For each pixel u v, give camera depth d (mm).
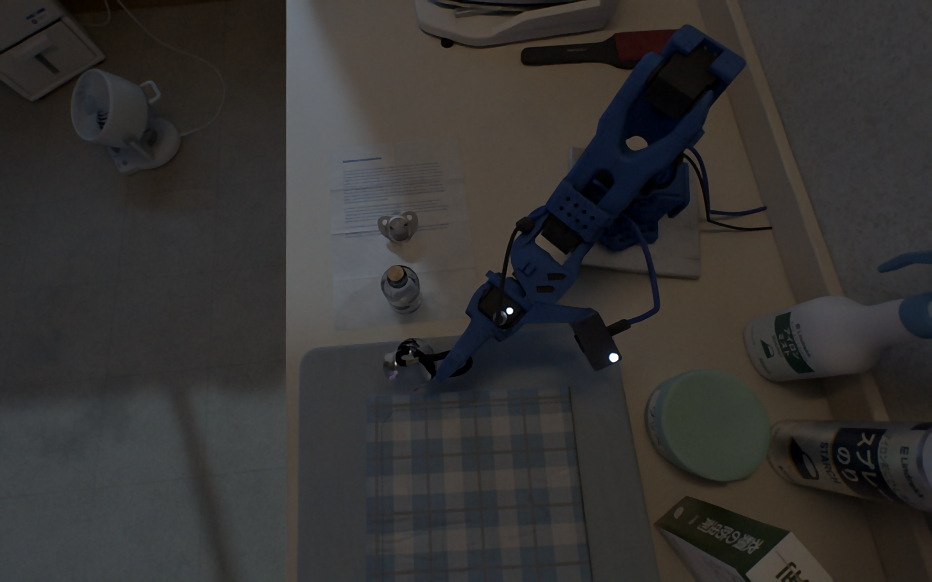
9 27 1397
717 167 565
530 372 470
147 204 1495
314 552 424
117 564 1197
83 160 1544
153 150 1500
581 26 610
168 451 1276
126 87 1324
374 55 618
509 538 423
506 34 601
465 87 602
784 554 311
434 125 585
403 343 422
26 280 1423
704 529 385
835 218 470
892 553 427
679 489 461
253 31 1695
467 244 538
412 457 444
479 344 372
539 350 476
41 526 1224
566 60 603
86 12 1723
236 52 1668
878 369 439
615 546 424
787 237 516
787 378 460
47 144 1563
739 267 528
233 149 1552
